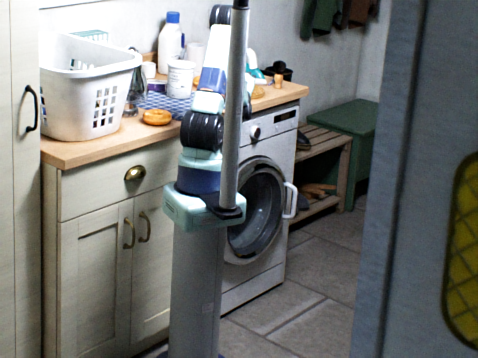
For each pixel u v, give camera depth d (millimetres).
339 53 4800
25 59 2539
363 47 4952
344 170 4479
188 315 2779
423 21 802
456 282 770
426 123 808
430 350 856
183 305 2776
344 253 4121
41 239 2789
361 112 4741
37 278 2795
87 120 2750
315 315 3572
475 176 733
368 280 890
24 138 2610
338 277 3892
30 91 2556
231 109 2459
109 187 2821
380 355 909
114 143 2778
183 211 2609
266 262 3651
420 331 859
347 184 4560
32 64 2563
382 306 890
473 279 757
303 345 3357
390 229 860
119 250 2935
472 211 742
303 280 3849
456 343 834
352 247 4186
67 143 2759
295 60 4501
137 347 3238
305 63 4576
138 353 3252
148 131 2905
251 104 3042
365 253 886
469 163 736
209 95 2671
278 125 3457
